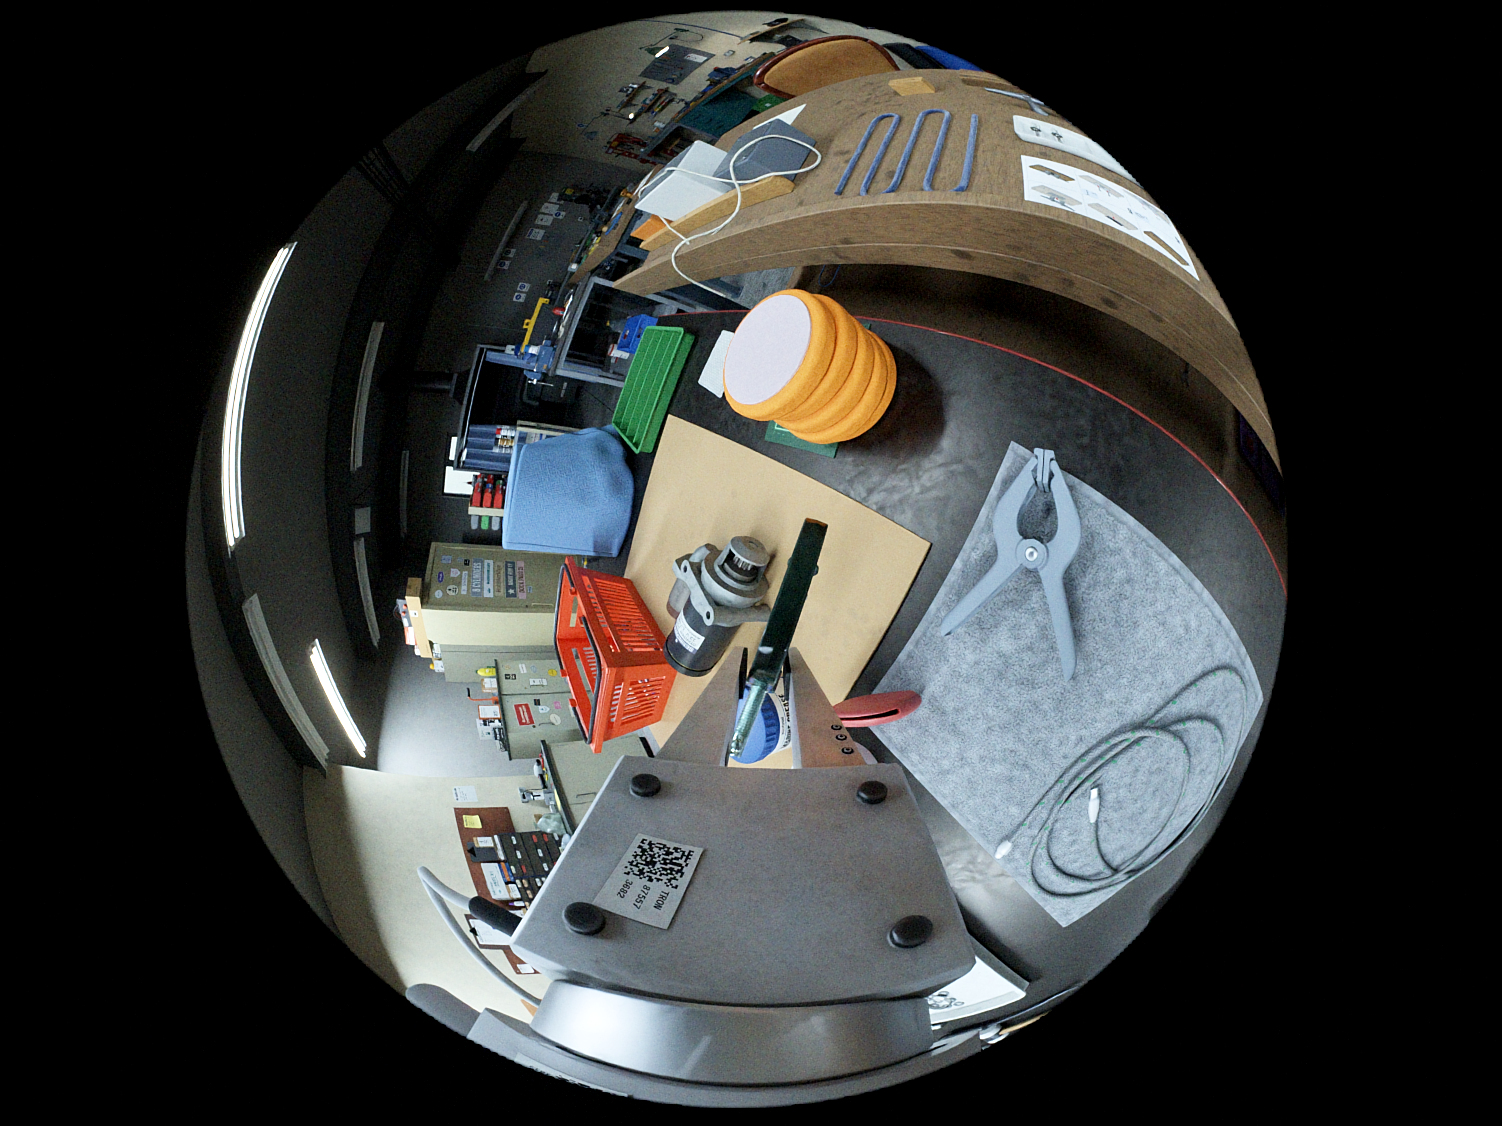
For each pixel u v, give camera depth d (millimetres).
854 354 301
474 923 950
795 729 123
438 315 3654
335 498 2149
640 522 838
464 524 5948
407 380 3177
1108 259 62
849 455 406
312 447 1498
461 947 669
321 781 907
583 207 3804
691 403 697
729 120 1623
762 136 257
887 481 367
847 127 227
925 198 142
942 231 171
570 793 1949
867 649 372
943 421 312
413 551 5409
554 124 1626
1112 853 93
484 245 3341
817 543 186
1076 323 359
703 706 131
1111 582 178
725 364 384
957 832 253
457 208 2205
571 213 3784
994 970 99
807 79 310
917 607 334
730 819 56
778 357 316
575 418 5299
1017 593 251
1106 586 182
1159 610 135
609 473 850
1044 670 222
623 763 71
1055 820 170
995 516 245
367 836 927
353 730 1808
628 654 614
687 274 563
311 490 1646
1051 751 199
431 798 1670
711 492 615
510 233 3259
